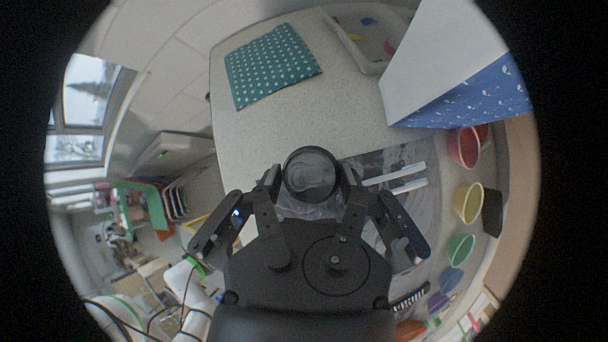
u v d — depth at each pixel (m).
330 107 0.216
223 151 0.267
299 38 0.210
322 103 0.219
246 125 0.252
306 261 0.057
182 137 0.717
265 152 0.246
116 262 2.444
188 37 0.200
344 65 0.203
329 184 0.122
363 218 0.068
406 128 0.187
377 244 0.206
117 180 0.434
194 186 1.397
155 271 1.385
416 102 0.103
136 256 2.223
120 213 0.738
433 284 0.166
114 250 2.684
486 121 0.062
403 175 0.184
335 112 0.215
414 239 0.053
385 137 0.198
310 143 0.228
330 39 0.203
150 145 0.607
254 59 0.238
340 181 0.134
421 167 0.172
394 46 0.171
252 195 0.098
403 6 0.134
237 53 0.247
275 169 0.129
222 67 0.262
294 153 0.133
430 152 0.174
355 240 0.057
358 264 0.052
